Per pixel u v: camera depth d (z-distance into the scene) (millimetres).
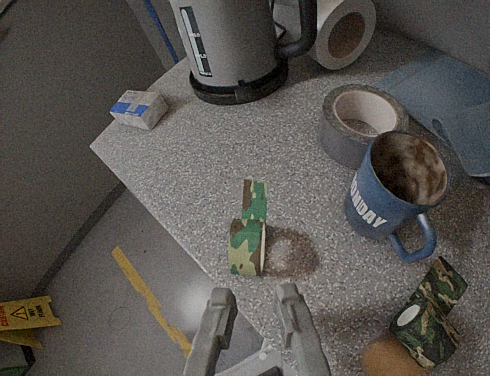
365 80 238
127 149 384
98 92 950
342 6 164
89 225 1598
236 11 182
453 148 159
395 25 214
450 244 168
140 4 635
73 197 1338
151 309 1307
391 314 187
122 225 1523
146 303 1328
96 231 1612
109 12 665
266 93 290
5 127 778
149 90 407
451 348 121
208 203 298
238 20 193
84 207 1456
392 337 182
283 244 250
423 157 135
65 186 1242
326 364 109
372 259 207
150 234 1417
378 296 197
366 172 150
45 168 1072
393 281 193
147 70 1003
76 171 1221
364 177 156
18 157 923
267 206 266
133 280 1395
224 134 312
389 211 147
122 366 1305
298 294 146
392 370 174
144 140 372
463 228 163
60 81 793
